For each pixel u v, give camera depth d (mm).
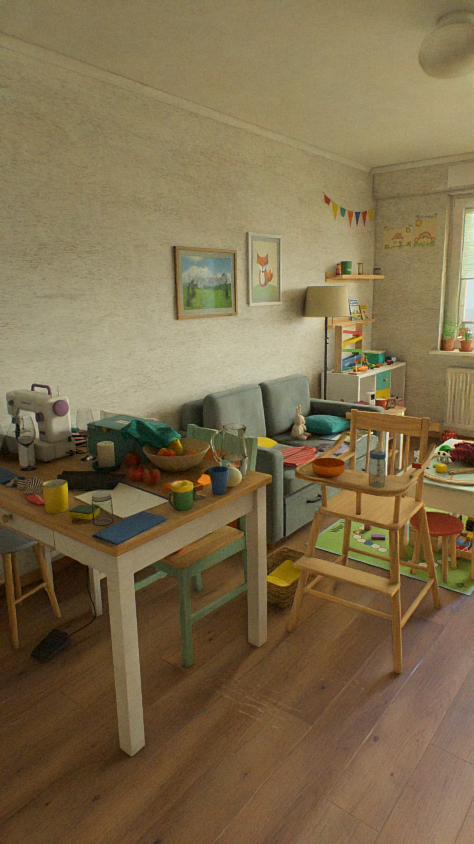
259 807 1609
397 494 1998
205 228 3592
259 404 3825
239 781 1695
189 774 1723
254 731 1885
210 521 1993
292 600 2635
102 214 2956
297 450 3574
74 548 1808
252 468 2362
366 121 3770
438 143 4386
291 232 4366
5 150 2505
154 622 2516
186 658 2201
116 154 2979
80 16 2266
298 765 1748
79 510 1823
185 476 2211
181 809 1607
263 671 2181
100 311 3023
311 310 4435
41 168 2652
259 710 1979
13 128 2521
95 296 2986
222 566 3014
